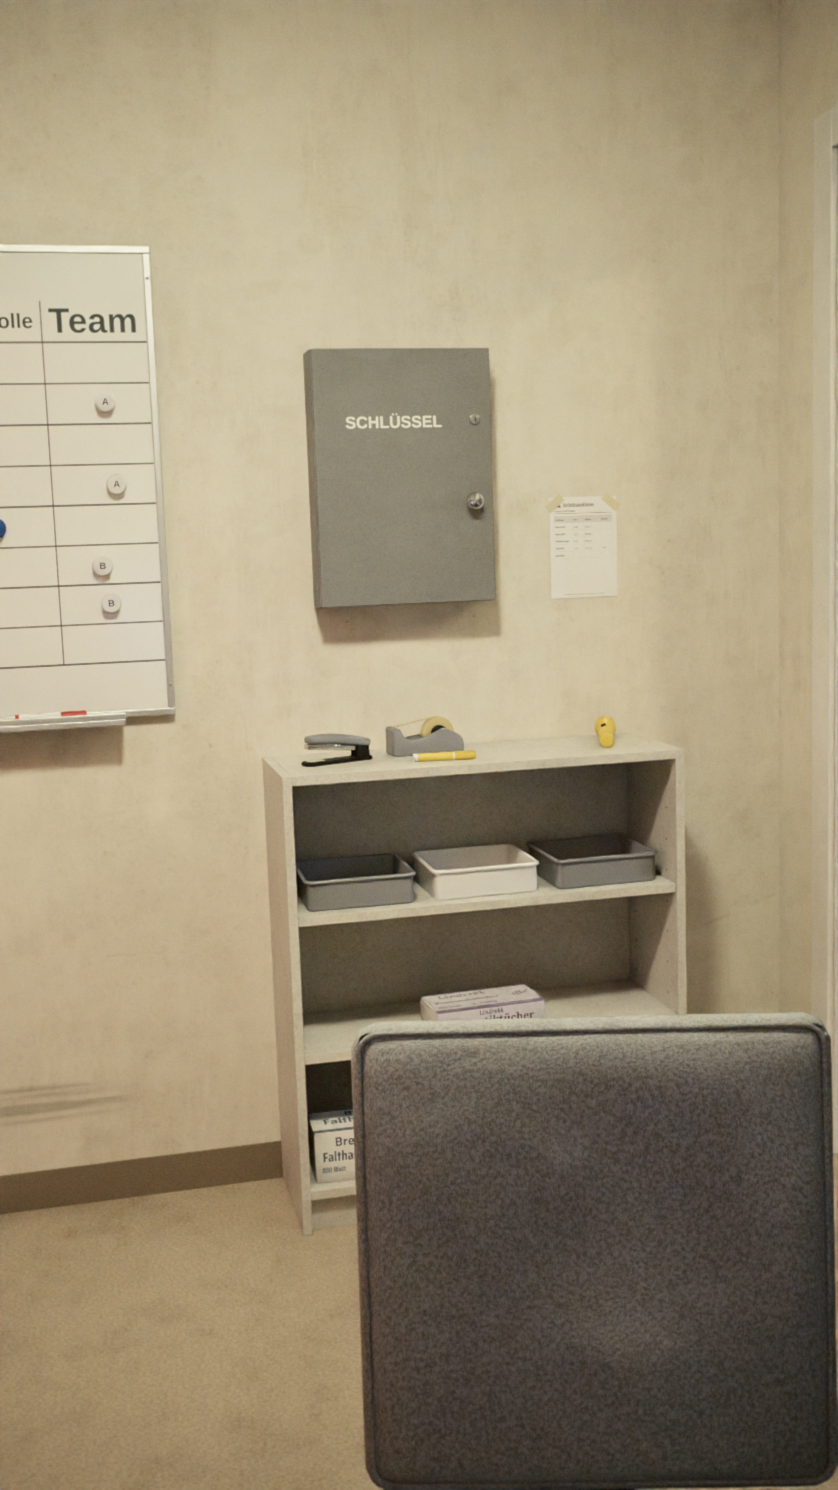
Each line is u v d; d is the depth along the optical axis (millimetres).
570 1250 1318
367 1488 2087
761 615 3220
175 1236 2872
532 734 3133
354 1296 2620
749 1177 1306
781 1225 1306
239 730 2988
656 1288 1314
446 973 3133
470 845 3109
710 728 3226
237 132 2841
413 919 3101
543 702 3129
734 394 3141
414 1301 1322
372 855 3025
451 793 3085
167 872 2990
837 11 2837
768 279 3127
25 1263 2784
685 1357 1312
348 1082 3113
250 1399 2315
